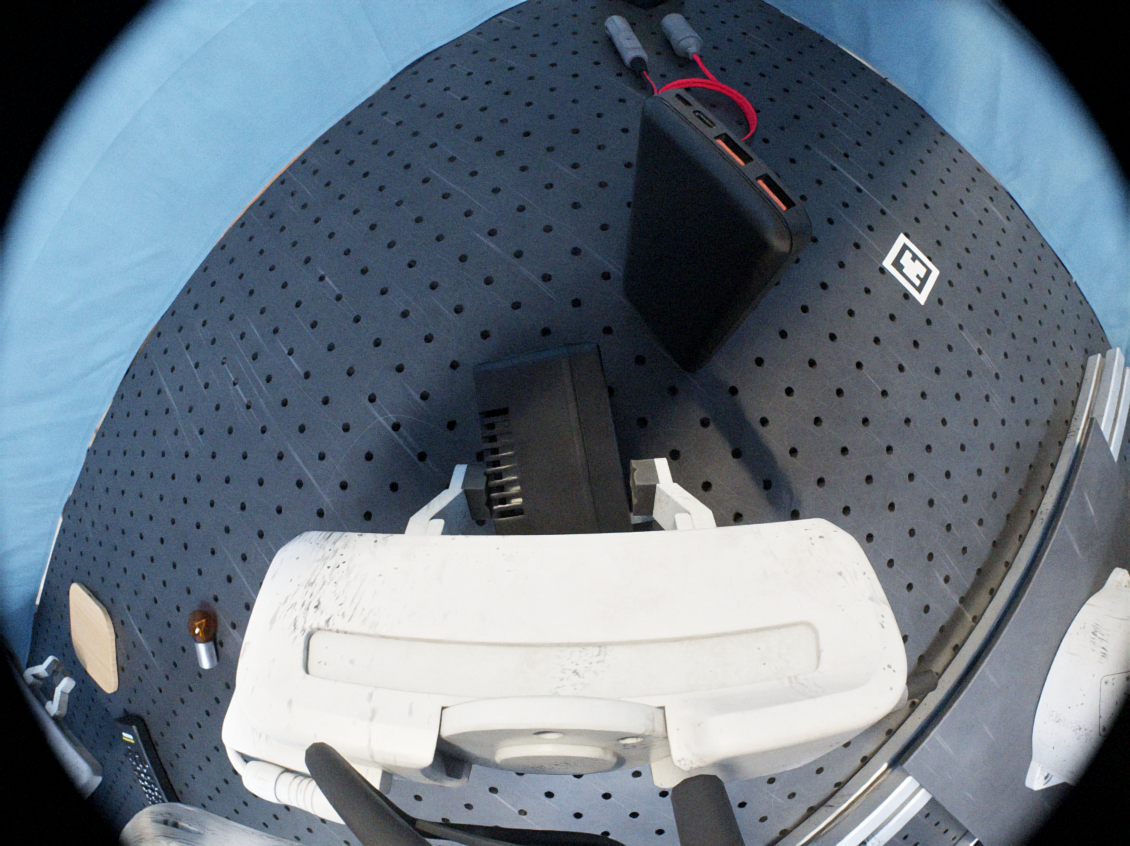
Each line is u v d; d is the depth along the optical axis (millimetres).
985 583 209
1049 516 196
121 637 234
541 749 82
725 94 256
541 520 165
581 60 273
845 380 232
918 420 227
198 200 230
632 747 87
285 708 82
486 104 270
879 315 236
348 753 78
